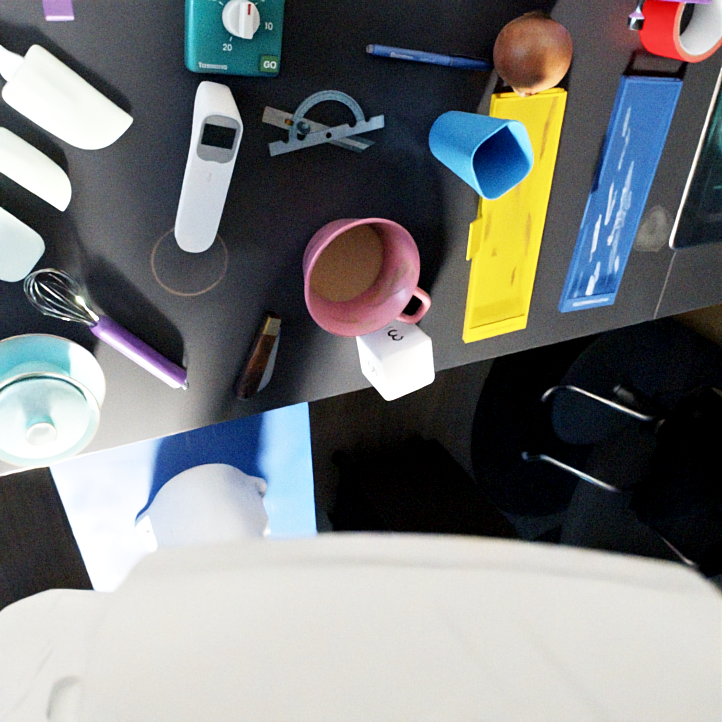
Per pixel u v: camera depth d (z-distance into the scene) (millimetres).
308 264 655
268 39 554
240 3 515
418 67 650
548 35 618
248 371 730
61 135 538
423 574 63
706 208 956
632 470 3118
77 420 600
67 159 555
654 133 815
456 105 690
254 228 661
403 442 2318
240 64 554
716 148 891
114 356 666
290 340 750
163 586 63
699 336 2787
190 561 67
